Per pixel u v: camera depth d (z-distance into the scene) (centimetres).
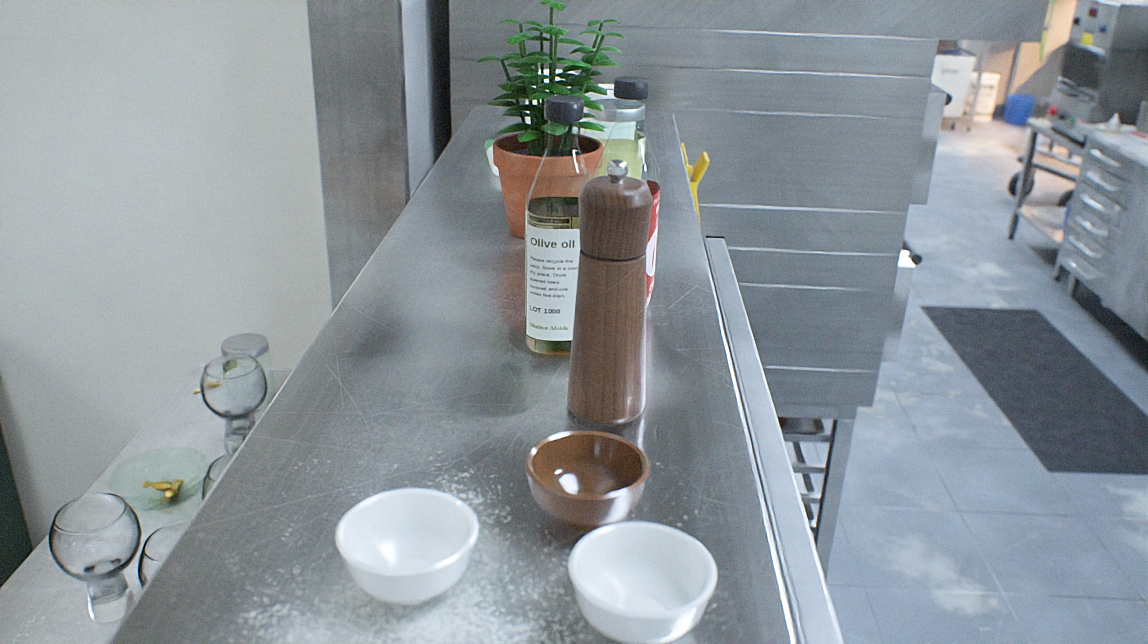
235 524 53.9
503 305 83.6
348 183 168.8
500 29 177.9
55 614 122.2
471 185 117.3
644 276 62.4
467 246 97.1
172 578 49.5
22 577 128.5
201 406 172.5
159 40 184.7
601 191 59.2
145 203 199.0
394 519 51.2
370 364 72.6
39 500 233.0
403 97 163.5
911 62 176.7
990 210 620.8
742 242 193.1
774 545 53.9
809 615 49.1
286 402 66.9
